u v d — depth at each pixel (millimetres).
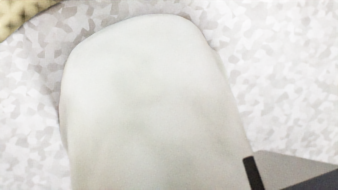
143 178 104
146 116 124
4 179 177
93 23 161
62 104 155
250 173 82
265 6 167
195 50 144
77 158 136
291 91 179
